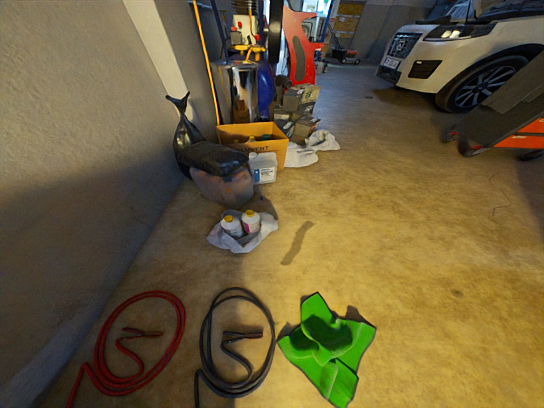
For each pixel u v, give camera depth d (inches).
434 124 82.24
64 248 19.70
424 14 229.68
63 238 19.54
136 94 28.76
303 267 30.36
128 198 28.35
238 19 50.17
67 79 19.05
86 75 20.95
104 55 23.01
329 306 26.24
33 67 16.32
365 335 23.81
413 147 64.52
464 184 49.50
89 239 22.44
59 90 18.40
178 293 26.66
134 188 29.50
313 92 74.92
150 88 31.94
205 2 53.71
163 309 25.10
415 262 31.89
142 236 32.09
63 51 18.55
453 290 28.63
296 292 27.44
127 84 26.88
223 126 44.85
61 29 18.27
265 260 30.99
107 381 19.67
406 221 38.80
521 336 24.55
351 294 27.56
